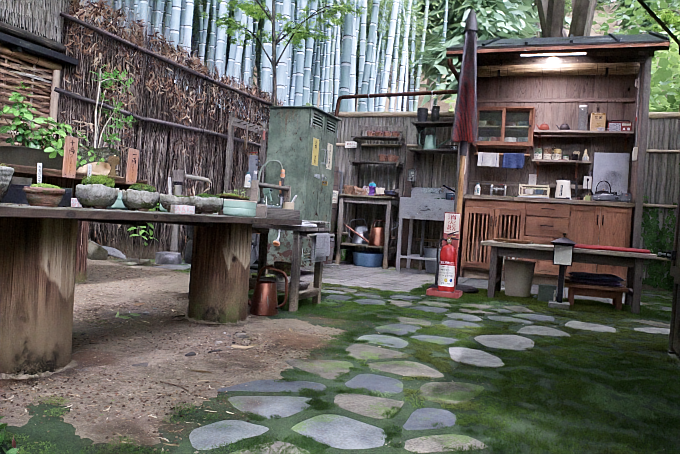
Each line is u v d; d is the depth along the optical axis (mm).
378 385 1778
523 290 4244
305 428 1374
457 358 2203
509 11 19047
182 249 5569
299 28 6444
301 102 9172
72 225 1700
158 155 5379
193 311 2599
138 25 5109
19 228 1575
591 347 2575
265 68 8732
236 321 2600
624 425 1528
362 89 8189
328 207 5065
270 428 1361
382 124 6593
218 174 5937
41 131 3333
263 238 3424
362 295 3839
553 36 6184
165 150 5427
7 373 1574
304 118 4610
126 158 5131
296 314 2930
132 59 5116
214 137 5833
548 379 1978
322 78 12590
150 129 5295
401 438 1354
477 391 1779
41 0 4628
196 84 5566
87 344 2029
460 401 1667
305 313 2993
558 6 6028
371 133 6356
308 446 1269
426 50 18504
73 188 3404
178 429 1306
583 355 2382
